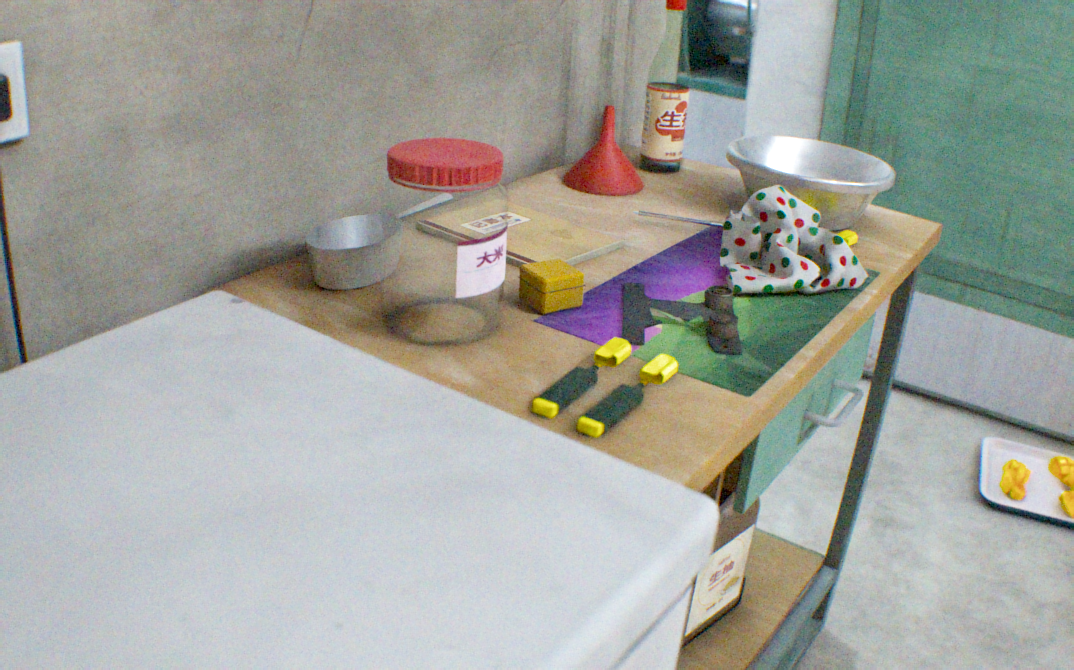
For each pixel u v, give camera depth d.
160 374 0.707
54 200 0.800
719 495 0.961
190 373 0.712
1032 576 1.831
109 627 0.458
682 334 0.939
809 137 2.543
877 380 1.460
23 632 0.445
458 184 0.828
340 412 0.674
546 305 0.959
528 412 0.789
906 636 1.673
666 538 0.563
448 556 0.537
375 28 1.068
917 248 1.236
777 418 0.950
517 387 0.826
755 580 1.564
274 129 0.994
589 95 1.490
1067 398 2.297
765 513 2.031
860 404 2.499
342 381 0.715
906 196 2.391
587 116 1.504
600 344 0.910
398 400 0.695
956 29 2.162
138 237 0.892
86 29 0.770
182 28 0.855
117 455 0.603
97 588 0.484
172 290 0.947
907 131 2.330
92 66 0.788
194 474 0.591
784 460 1.029
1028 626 1.687
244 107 0.951
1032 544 1.935
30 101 0.747
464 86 1.233
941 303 2.429
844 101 2.401
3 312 0.787
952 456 2.271
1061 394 2.304
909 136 2.331
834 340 0.965
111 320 0.893
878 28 2.278
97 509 0.548
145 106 0.851
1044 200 2.177
